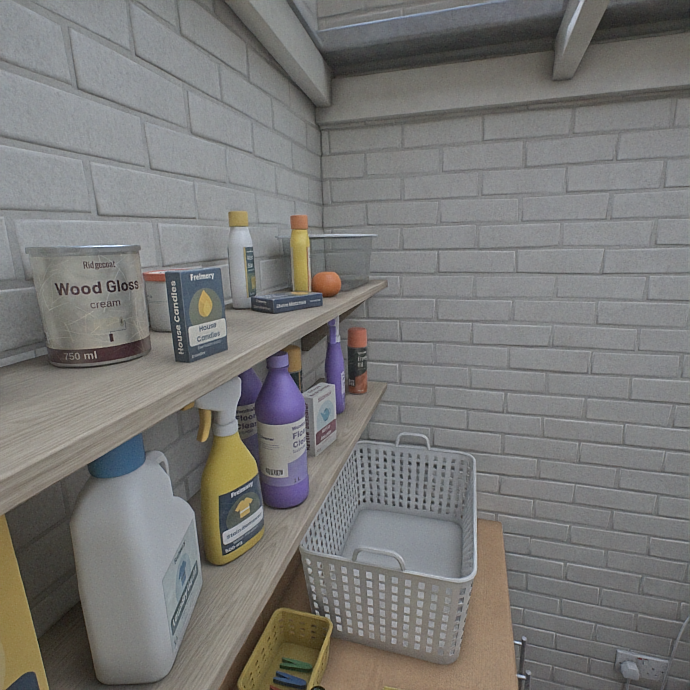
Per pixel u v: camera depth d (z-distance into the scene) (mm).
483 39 1086
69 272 404
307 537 1057
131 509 399
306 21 1022
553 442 1330
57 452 261
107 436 297
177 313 428
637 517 1312
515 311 1270
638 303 1175
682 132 1060
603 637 1436
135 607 415
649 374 1209
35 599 496
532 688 1564
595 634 1445
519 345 1290
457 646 952
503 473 1398
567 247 1193
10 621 334
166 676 449
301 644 1010
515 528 1433
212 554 593
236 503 594
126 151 590
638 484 1287
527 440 1351
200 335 446
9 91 439
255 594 550
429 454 1423
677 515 1277
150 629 423
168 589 446
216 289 462
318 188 1319
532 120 1142
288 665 952
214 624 508
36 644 355
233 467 585
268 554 620
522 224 1211
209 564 603
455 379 1370
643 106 1069
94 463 401
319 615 1091
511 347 1300
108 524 393
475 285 1286
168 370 414
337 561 949
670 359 1186
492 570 1229
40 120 471
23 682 347
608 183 1128
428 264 1309
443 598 898
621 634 1416
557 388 1289
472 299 1298
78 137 518
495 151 1185
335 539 1254
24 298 465
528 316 1263
